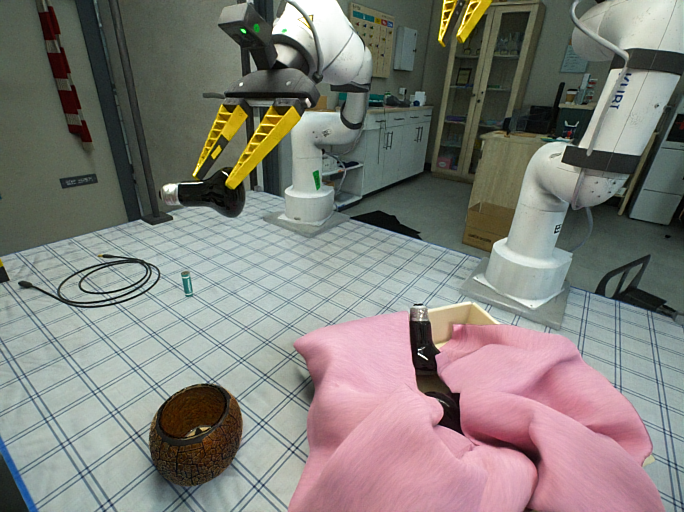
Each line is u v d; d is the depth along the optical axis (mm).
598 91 3460
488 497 261
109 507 325
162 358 496
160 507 327
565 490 266
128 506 326
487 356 438
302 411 428
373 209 3241
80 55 1629
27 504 324
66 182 1729
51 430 391
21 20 1442
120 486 342
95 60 1671
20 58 1473
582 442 292
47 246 783
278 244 847
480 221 2484
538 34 3555
